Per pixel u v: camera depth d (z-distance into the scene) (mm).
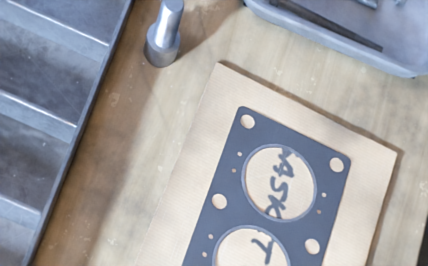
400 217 1075
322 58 1134
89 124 1046
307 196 1058
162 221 1015
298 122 1091
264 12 1122
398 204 1080
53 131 1022
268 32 1133
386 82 1138
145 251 999
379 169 1088
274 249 1027
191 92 1084
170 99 1076
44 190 1003
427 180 1099
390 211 1075
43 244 986
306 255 1031
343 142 1092
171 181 1034
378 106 1124
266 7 1107
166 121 1065
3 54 1053
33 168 1010
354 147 1092
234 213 1033
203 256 1008
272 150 1071
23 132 1023
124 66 1081
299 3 1153
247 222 1032
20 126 1025
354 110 1115
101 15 1095
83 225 1002
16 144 1016
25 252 975
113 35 1054
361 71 1137
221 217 1029
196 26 1118
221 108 1079
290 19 1107
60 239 991
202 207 1029
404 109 1129
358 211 1063
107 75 1072
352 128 1106
